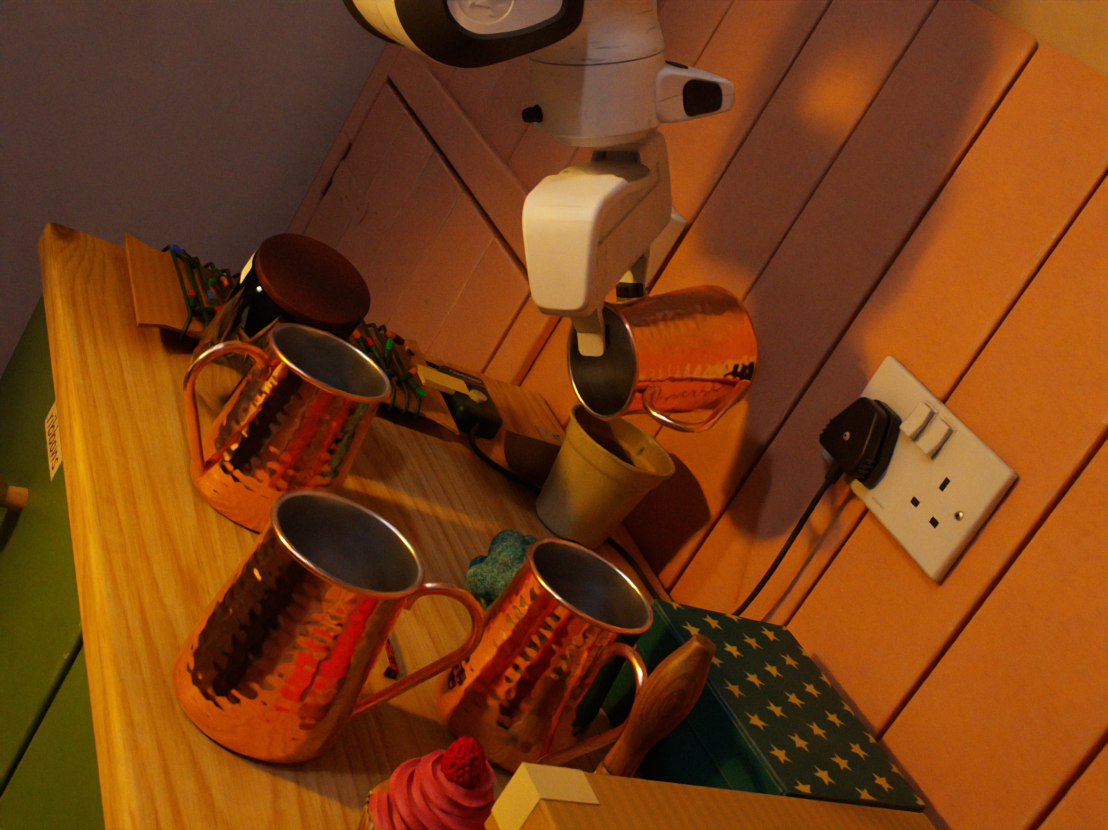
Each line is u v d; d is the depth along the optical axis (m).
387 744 0.742
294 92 1.935
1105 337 0.865
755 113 1.223
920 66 1.073
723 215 1.214
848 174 1.100
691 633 0.863
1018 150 0.970
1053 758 0.805
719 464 1.115
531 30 0.818
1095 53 0.931
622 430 1.130
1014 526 0.875
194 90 1.880
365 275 1.726
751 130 1.227
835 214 1.098
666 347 0.934
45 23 1.765
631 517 1.183
